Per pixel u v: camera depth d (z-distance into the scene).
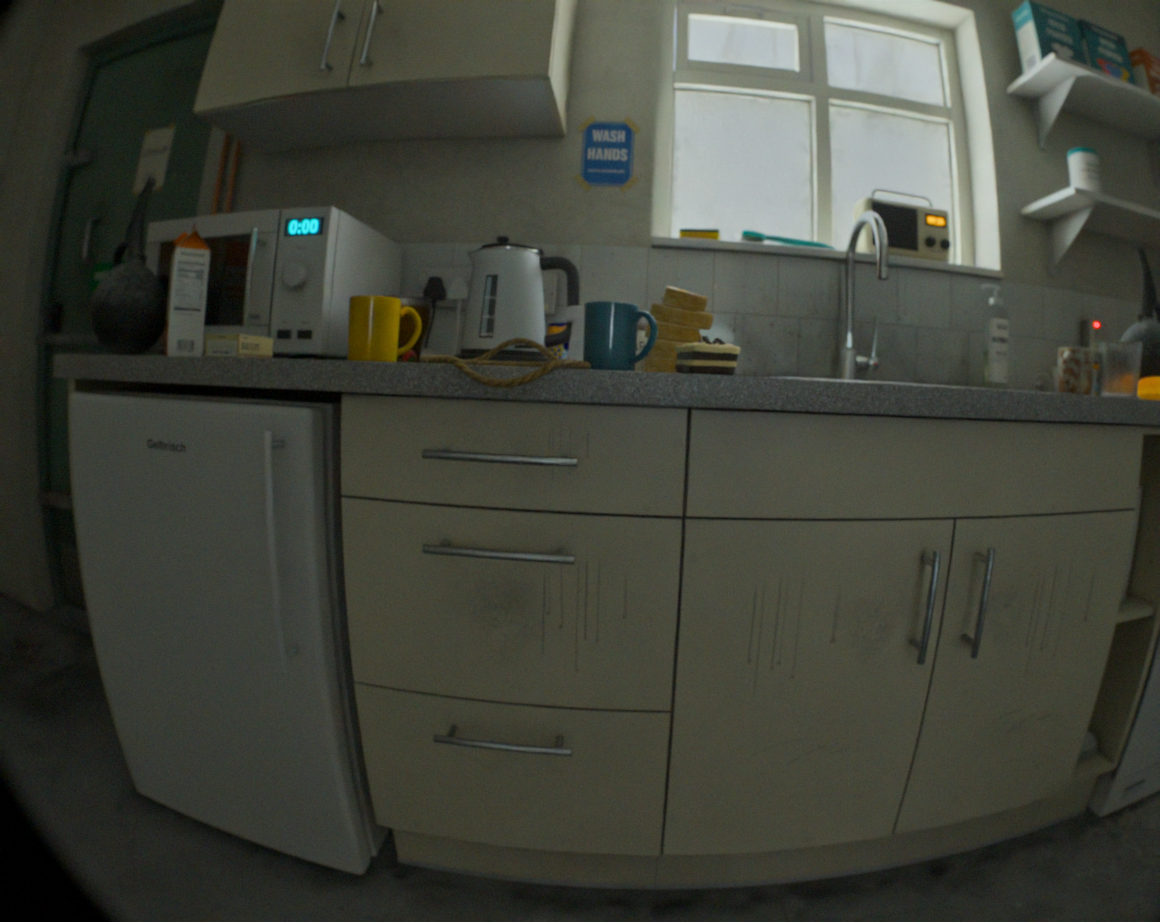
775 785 0.812
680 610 0.803
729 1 1.484
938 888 0.800
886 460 0.802
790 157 1.528
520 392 0.751
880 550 0.805
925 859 0.889
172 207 1.456
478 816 0.806
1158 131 1.298
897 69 1.526
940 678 0.813
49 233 1.413
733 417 0.797
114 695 0.752
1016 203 1.382
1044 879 0.737
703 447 0.797
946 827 0.890
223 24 1.025
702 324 0.968
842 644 0.808
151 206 1.454
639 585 0.800
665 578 0.800
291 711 0.758
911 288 1.374
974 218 1.499
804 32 1.497
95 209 1.447
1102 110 1.303
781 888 0.869
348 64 1.037
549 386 0.752
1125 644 0.918
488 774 0.804
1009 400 0.763
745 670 0.806
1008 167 1.379
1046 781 0.825
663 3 1.481
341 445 0.788
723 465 0.798
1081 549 0.813
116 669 0.751
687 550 0.800
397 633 0.796
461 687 0.799
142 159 1.447
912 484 0.804
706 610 0.803
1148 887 0.582
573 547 0.797
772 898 0.844
